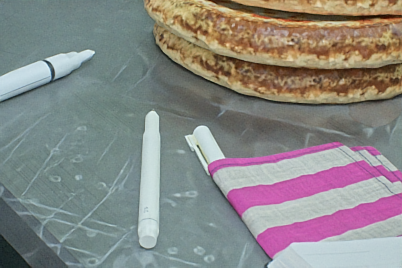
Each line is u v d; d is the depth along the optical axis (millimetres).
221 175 482
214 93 577
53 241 441
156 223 442
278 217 458
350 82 564
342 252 374
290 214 463
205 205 472
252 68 565
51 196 470
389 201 479
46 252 446
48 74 564
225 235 452
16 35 629
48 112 543
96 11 673
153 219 443
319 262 357
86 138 521
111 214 460
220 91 580
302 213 465
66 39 629
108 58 609
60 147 511
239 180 480
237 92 580
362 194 483
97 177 488
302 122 553
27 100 553
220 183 478
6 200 470
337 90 564
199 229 455
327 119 558
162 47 610
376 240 396
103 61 605
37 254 456
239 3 594
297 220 459
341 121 558
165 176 493
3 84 542
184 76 594
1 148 506
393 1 550
